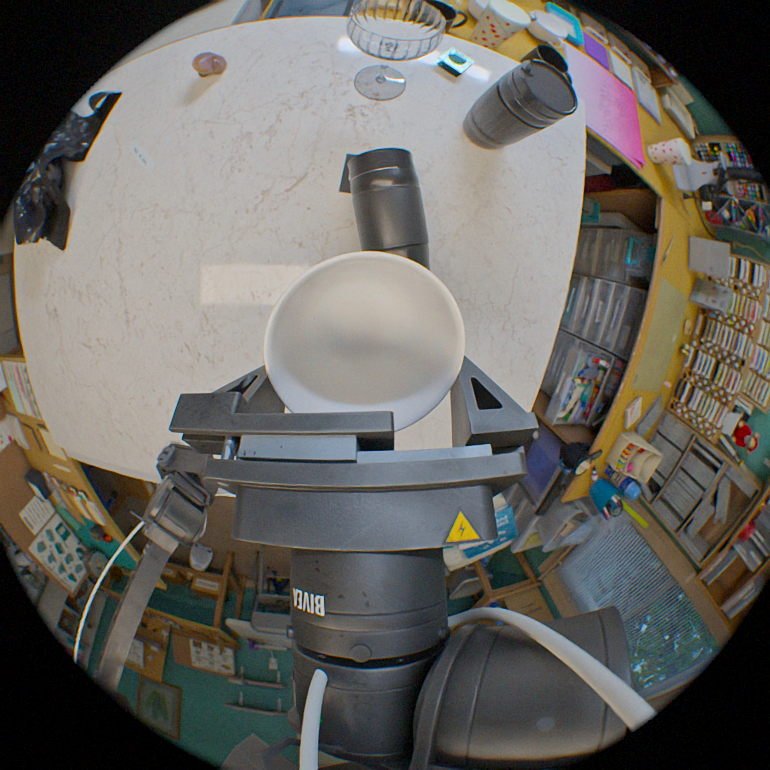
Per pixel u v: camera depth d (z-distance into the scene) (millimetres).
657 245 516
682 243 506
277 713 839
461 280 371
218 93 178
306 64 186
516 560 1922
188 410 85
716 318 557
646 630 590
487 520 70
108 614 953
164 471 352
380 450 96
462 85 230
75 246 205
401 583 64
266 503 72
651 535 836
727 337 515
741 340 440
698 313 648
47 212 125
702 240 441
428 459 85
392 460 85
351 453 81
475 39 224
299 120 234
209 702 765
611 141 355
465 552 986
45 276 193
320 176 279
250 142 235
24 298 179
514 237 351
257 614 1298
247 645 1463
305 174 274
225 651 1240
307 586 65
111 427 360
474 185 310
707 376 617
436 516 71
